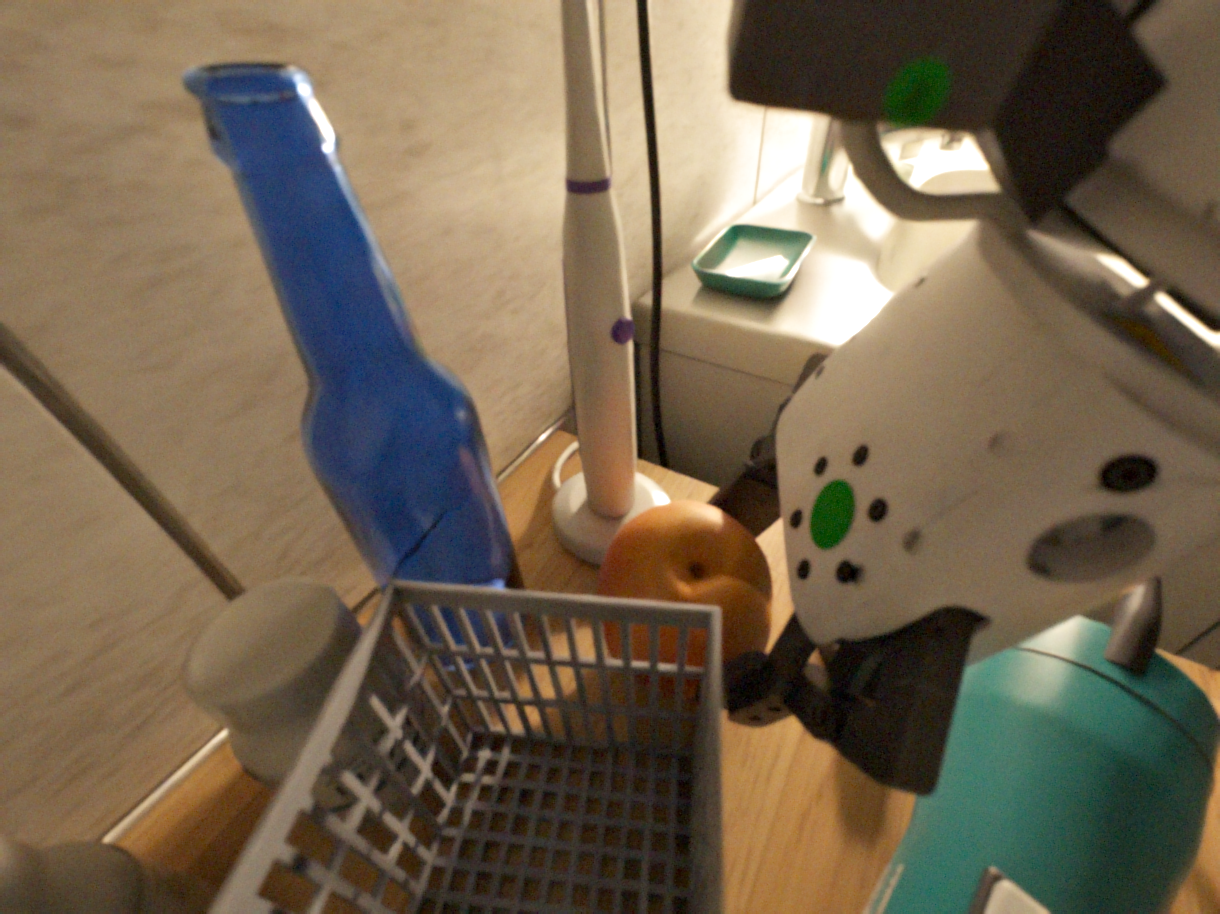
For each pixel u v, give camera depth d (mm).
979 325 126
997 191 120
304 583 176
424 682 186
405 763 202
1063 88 86
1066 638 192
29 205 145
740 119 510
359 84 204
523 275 316
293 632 164
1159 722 171
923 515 125
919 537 126
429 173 240
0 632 167
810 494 169
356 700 176
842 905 191
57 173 147
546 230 321
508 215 290
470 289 283
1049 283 103
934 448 127
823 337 383
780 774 221
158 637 204
